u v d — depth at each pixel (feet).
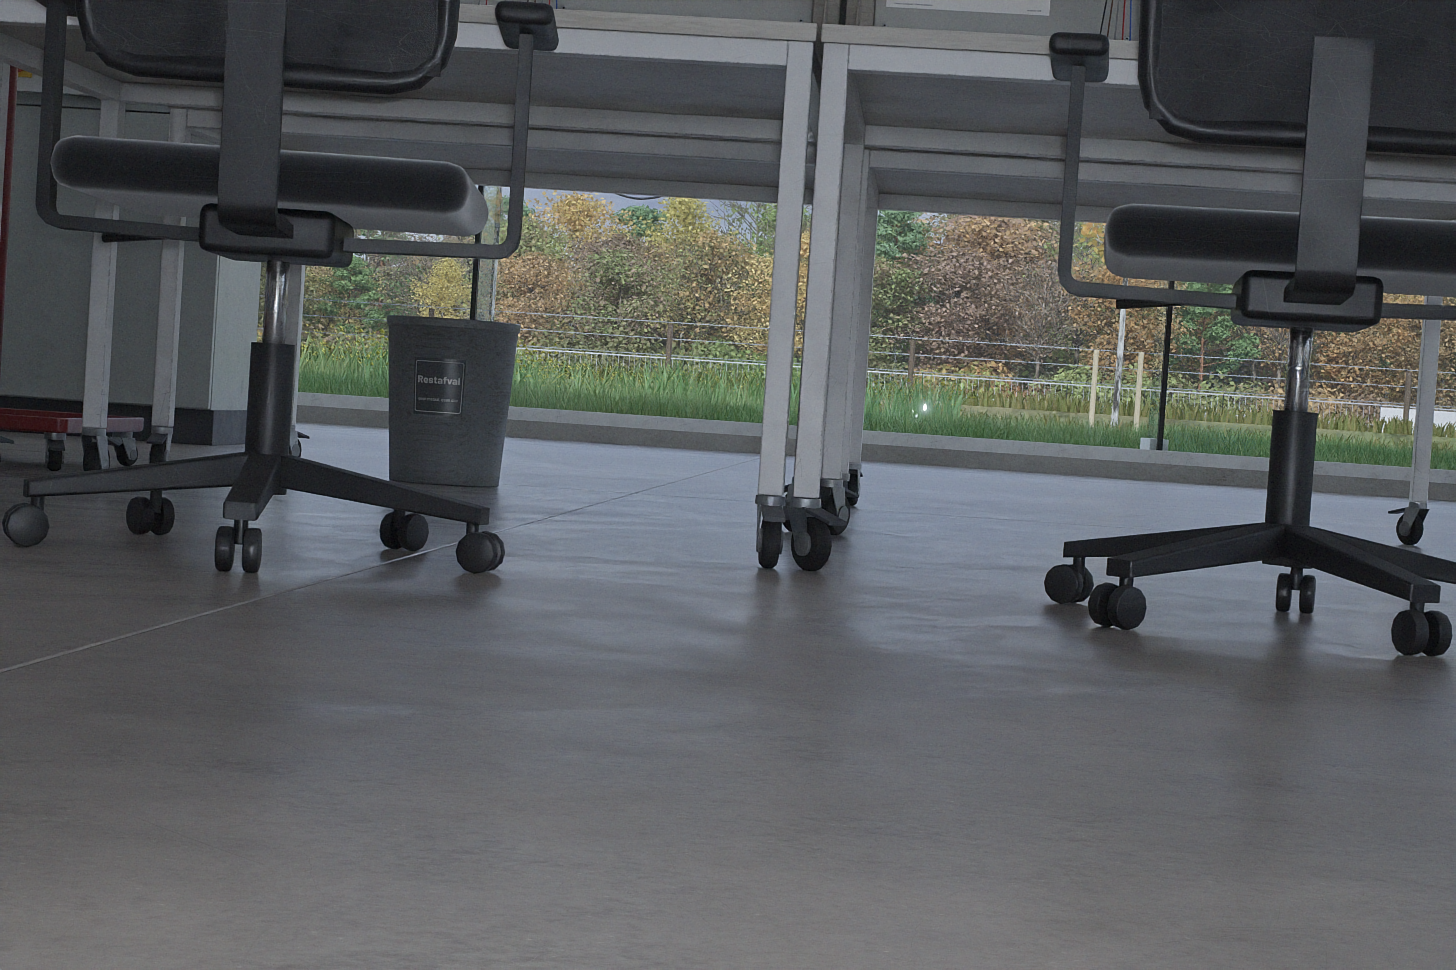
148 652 6.347
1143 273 10.020
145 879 3.571
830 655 7.434
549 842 4.073
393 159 9.289
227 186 8.983
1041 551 14.123
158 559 9.341
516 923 3.444
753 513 16.465
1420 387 18.388
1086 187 17.099
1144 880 4.091
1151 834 4.558
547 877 3.782
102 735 4.903
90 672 5.867
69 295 22.732
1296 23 8.906
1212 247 9.040
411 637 7.145
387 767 4.741
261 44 8.946
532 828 4.192
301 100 14.473
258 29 8.941
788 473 26.383
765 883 3.849
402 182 9.235
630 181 18.809
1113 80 10.999
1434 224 8.940
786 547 12.841
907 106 13.227
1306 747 5.992
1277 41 8.924
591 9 13.596
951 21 13.442
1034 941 3.554
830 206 11.114
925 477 28.486
